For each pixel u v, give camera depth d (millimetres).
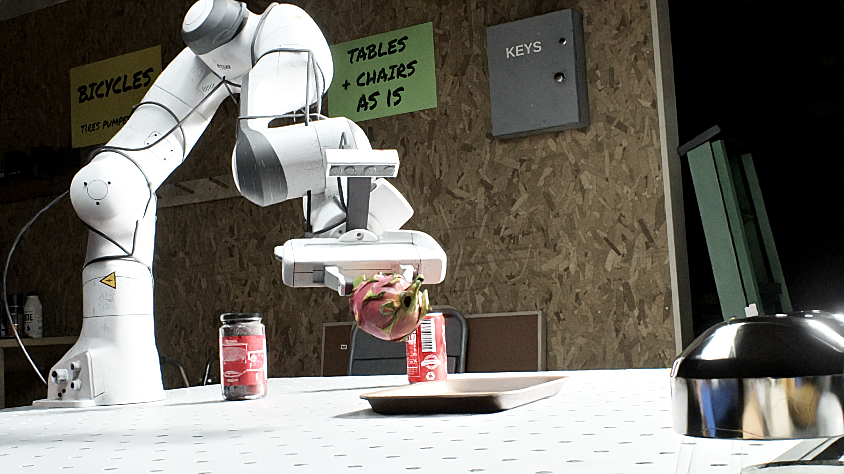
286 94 1464
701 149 3061
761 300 3099
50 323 4450
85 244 4354
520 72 3192
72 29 4463
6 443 1050
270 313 3798
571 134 3189
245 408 1364
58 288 4433
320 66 1477
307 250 1219
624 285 3075
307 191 1329
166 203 4068
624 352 3065
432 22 3480
